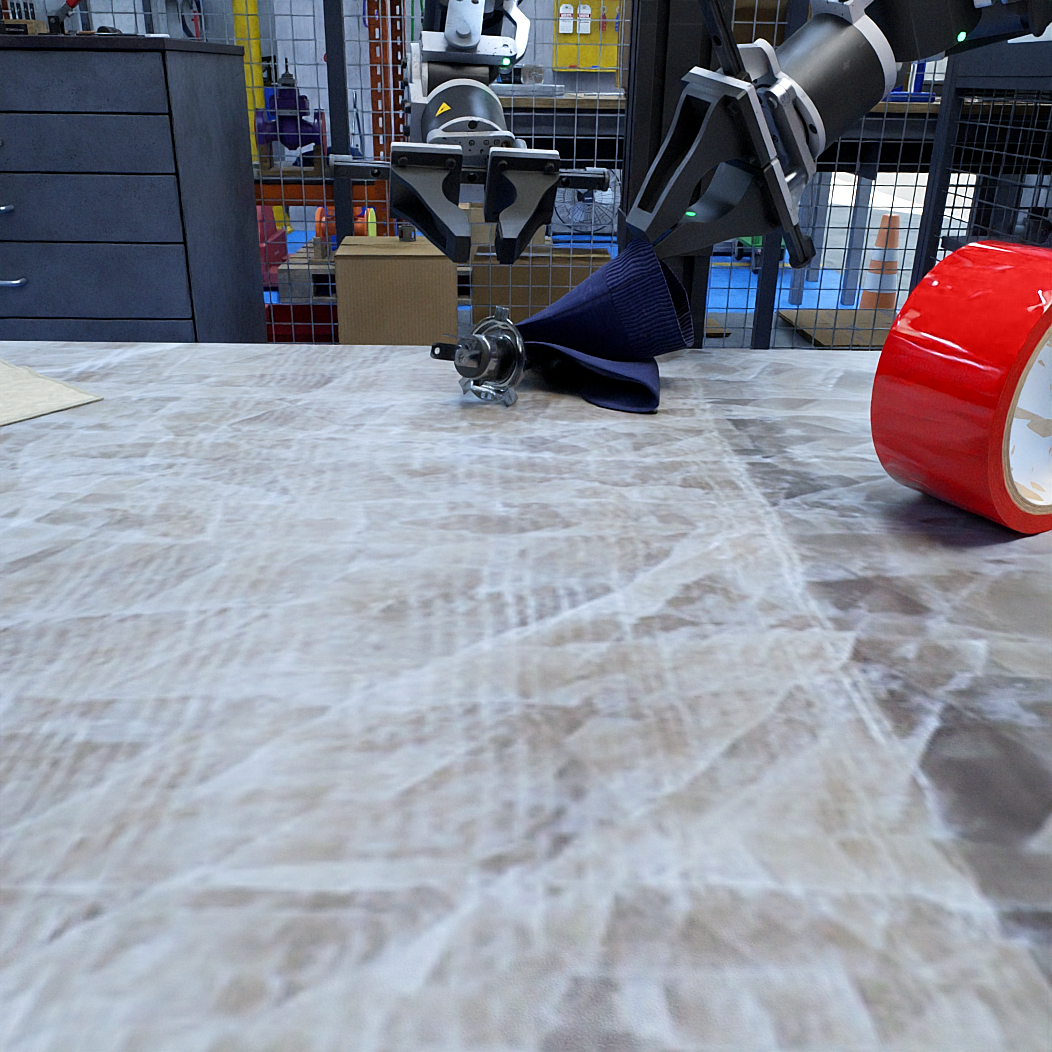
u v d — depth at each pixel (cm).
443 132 62.9
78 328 193.0
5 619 31.0
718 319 322.5
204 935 19.8
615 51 589.9
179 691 27.5
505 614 31.7
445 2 69.0
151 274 189.1
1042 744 25.8
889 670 29.0
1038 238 194.5
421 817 23.0
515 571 34.4
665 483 42.1
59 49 184.0
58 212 184.4
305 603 32.2
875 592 33.4
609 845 22.2
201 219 197.0
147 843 22.1
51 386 52.5
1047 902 20.9
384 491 40.9
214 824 22.7
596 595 32.9
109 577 33.6
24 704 26.9
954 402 34.8
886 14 52.4
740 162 52.9
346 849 22.0
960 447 35.1
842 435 48.0
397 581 33.6
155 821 22.8
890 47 51.0
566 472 43.1
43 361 58.3
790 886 21.2
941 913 20.5
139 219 185.1
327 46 231.0
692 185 51.2
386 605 32.1
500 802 23.5
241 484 41.3
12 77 175.3
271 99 250.7
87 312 191.8
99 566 34.4
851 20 50.6
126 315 192.1
